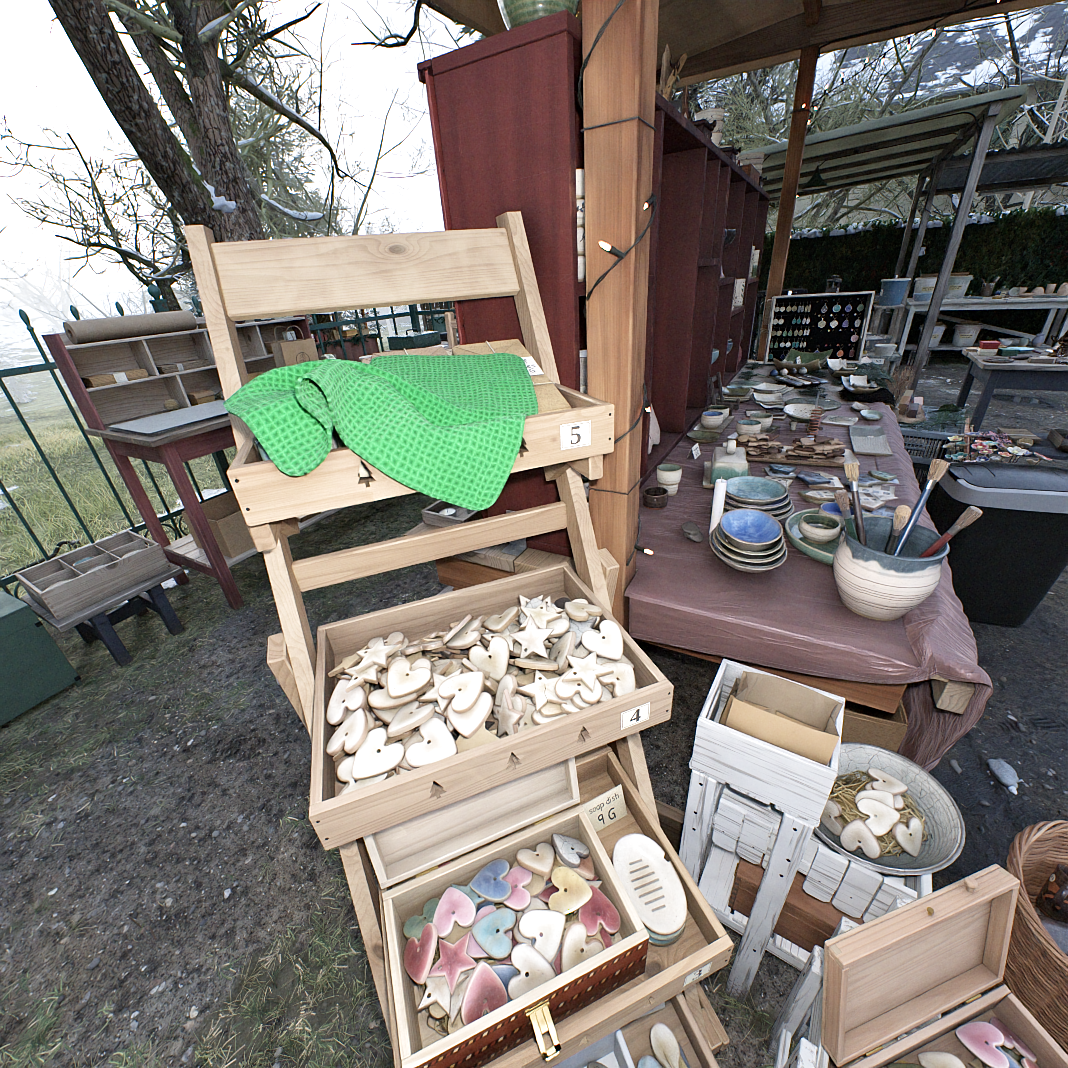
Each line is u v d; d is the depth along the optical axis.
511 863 0.593
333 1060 0.903
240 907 1.149
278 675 0.549
